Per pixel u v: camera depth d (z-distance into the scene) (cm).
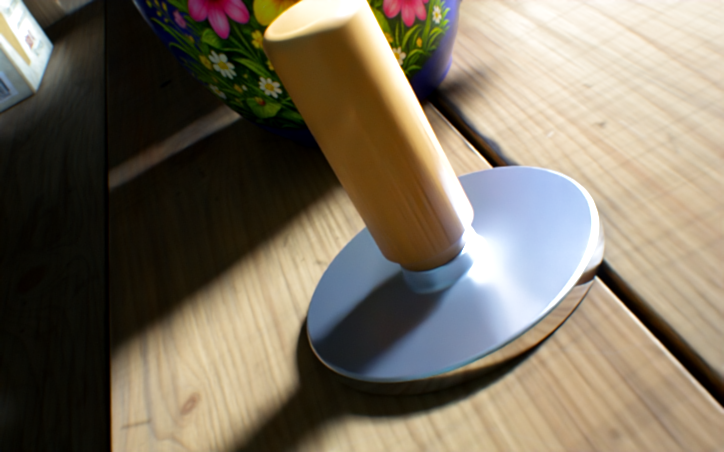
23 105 80.2
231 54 27.1
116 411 24.1
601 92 25.5
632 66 25.8
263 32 26.2
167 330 26.1
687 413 15.9
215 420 21.9
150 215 32.9
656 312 18.1
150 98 43.5
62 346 42.4
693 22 26.1
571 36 28.9
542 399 17.7
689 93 23.5
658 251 19.4
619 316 18.5
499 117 27.0
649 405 16.4
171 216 32.0
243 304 25.4
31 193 61.1
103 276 46.2
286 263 26.0
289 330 23.4
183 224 31.1
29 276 50.5
